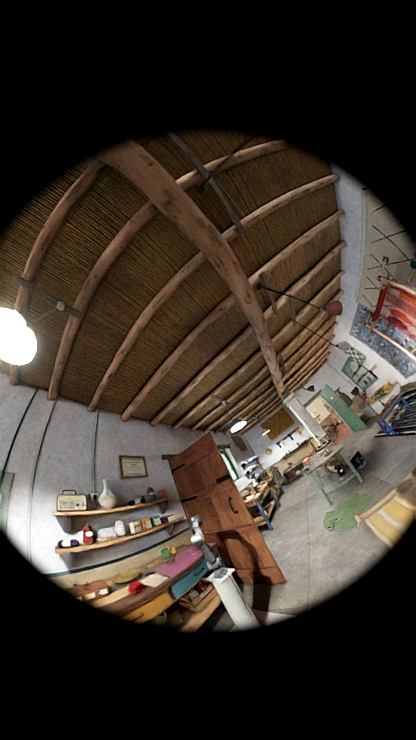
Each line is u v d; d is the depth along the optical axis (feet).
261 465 15.303
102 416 5.526
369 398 9.215
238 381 8.882
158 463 6.177
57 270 1.868
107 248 2.019
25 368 2.740
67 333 2.824
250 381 8.944
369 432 6.815
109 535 2.265
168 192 1.247
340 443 11.171
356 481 3.814
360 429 8.983
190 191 1.770
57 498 1.796
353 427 10.202
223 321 5.333
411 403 3.349
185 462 5.930
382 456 3.381
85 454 3.740
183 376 6.610
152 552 2.582
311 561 1.623
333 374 14.177
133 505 3.461
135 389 5.930
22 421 2.309
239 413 12.387
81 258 2.023
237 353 7.002
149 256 2.806
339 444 11.182
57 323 2.713
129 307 3.592
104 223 1.704
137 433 6.576
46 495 1.764
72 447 3.482
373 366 7.293
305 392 16.107
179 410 8.485
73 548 1.099
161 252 2.855
